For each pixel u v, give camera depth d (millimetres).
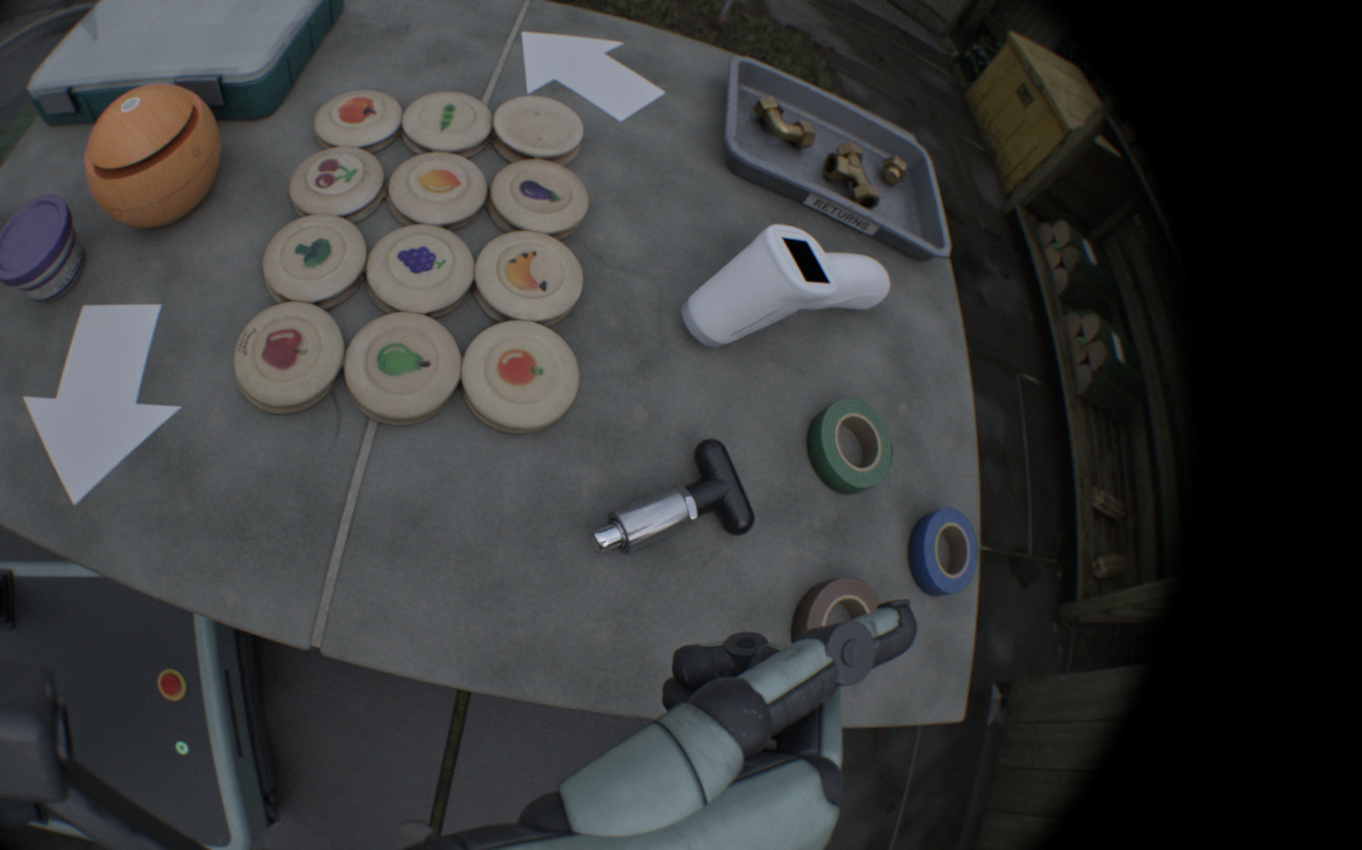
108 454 310
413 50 453
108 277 349
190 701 718
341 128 390
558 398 339
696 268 405
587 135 437
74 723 664
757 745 115
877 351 406
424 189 376
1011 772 922
